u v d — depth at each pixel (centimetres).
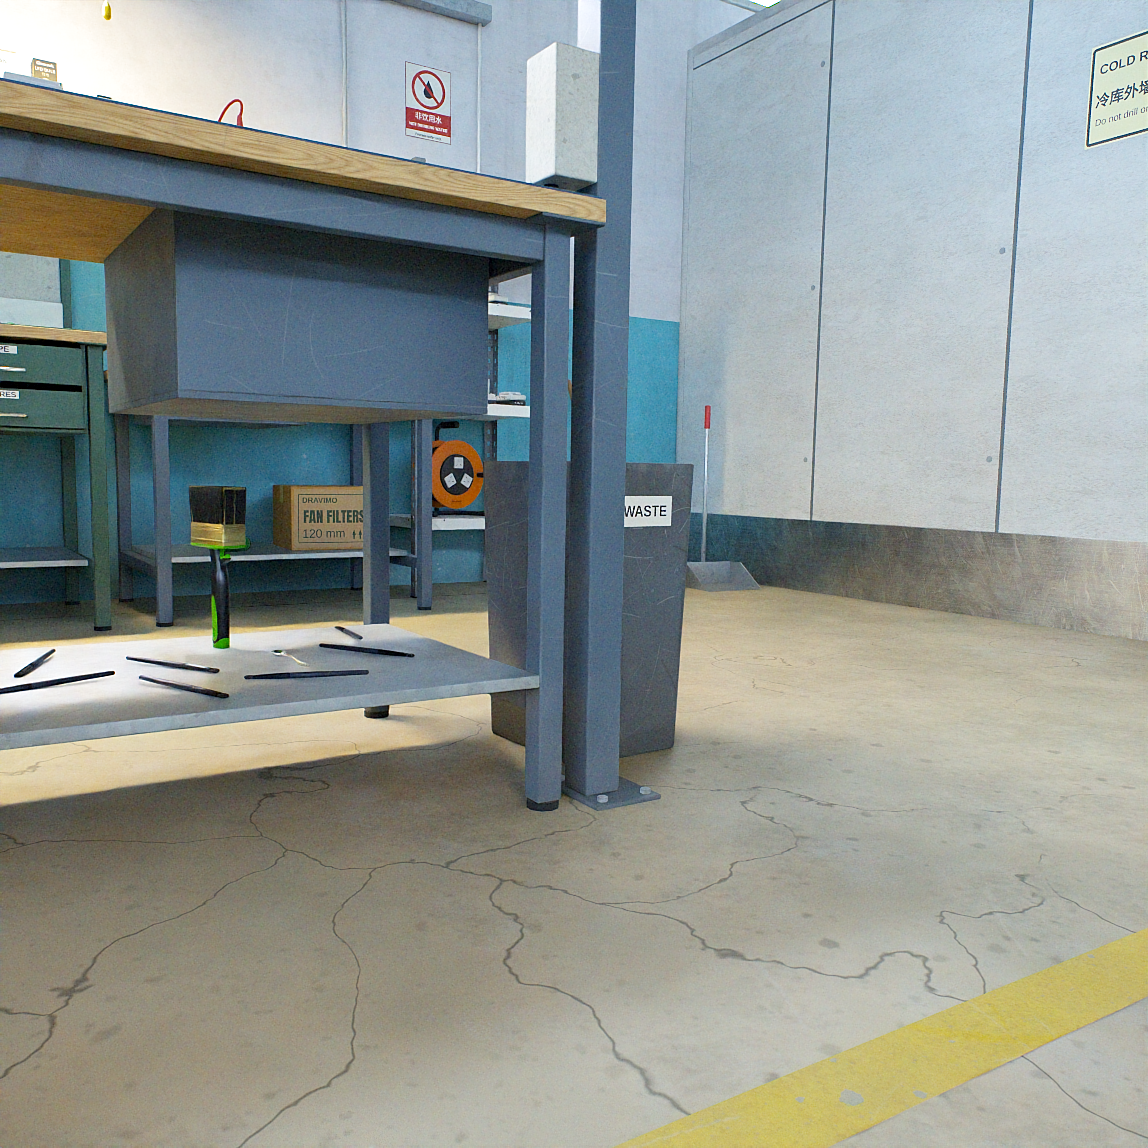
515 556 177.1
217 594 159.3
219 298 130.1
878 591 397.9
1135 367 312.7
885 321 390.5
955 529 368.0
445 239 130.4
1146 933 110.6
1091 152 321.7
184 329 128.2
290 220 119.7
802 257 425.0
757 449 451.8
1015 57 342.1
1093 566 325.6
